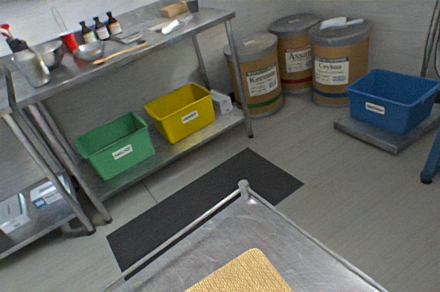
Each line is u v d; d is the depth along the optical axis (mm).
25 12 1779
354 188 1729
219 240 653
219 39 2496
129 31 1861
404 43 2132
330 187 1773
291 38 2416
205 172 2128
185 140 2135
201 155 2294
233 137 2384
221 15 1785
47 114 1983
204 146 2377
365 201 1645
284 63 2573
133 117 2171
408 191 1634
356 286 519
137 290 606
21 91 1508
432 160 1580
